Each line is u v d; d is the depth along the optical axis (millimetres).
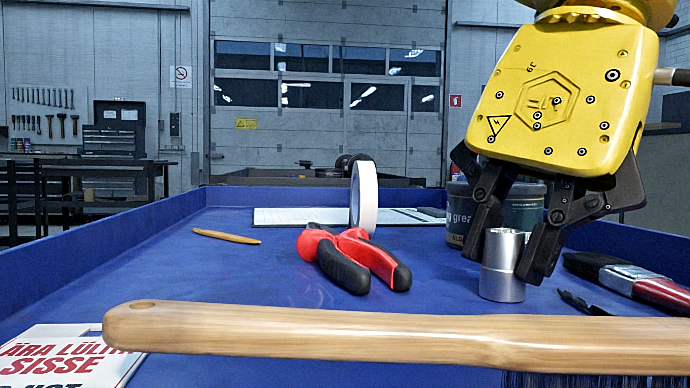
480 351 154
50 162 3476
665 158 3348
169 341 152
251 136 6633
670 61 7221
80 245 345
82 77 6371
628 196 275
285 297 310
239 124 6601
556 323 164
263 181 1071
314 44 6640
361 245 389
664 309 300
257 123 6629
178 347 152
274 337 153
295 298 308
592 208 284
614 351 150
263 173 1954
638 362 150
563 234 299
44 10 6255
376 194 503
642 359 150
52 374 191
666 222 3333
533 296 323
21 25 6237
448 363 156
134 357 208
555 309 295
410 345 155
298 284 343
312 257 410
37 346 218
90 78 6384
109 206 3547
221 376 197
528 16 7020
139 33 6413
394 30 6753
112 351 214
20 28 6238
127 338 152
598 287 350
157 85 6489
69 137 6381
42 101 6291
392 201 900
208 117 6510
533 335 154
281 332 153
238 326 153
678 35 7077
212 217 715
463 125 7030
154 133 6532
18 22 6230
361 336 154
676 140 3255
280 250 468
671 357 150
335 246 370
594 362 150
